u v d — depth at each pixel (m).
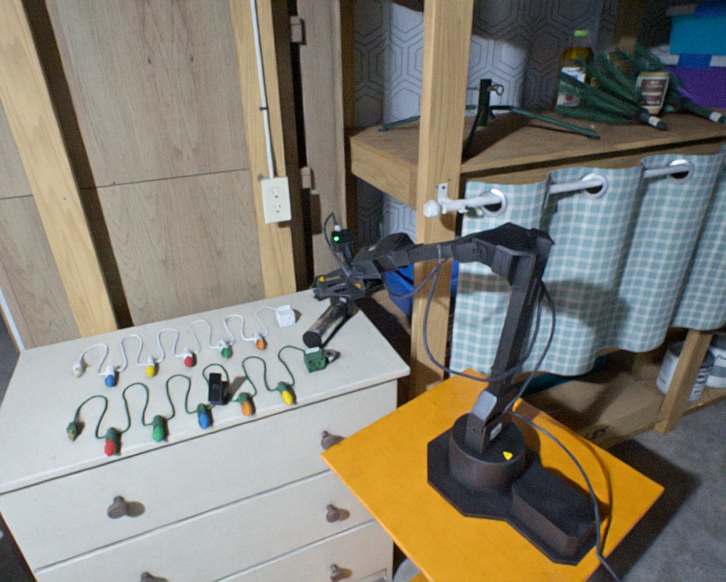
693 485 1.760
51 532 0.921
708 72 1.682
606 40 1.930
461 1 0.906
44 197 1.074
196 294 1.380
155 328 1.259
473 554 0.719
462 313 1.192
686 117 1.542
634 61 1.586
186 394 1.012
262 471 1.061
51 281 1.218
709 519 1.637
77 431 0.931
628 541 1.576
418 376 1.292
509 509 0.775
